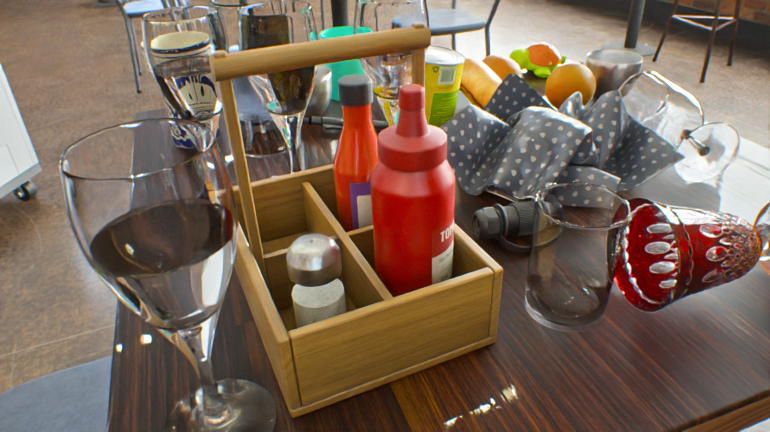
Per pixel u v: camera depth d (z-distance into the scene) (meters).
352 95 0.431
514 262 0.504
